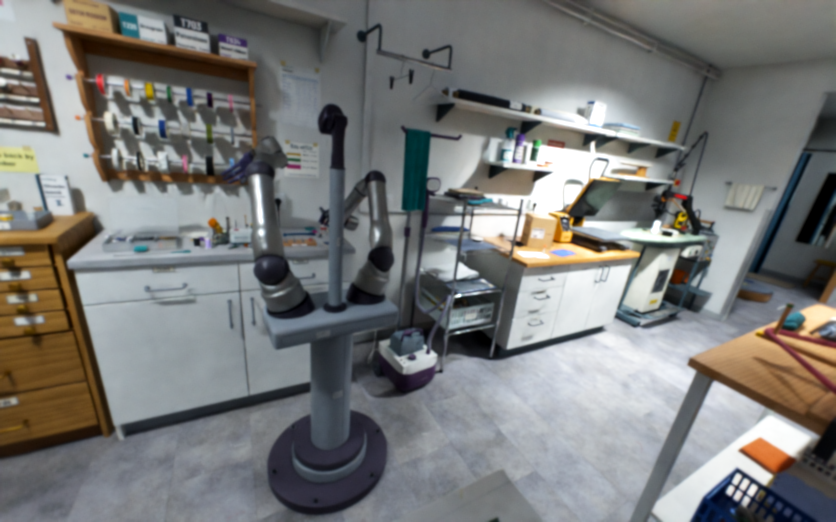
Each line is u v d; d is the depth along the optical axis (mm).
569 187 3123
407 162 1676
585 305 2809
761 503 1340
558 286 2541
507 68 2389
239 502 1379
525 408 2090
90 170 1536
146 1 1442
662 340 3161
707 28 2682
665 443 1262
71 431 1529
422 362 2071
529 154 2756
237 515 1332
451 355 2536
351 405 1948
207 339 1593
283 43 1720
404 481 1547
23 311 1260
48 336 1342
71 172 1509
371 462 1566
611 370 2593
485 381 2293
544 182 2946
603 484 1651
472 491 582
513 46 2353
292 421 1793
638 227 3925
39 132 1422
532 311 2487
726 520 1200
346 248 1770
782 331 1189
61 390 1424
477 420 1951
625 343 3023
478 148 2500
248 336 1682
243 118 1746
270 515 1346
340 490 1425
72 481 1382
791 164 3199
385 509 1419
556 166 2948
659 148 3560
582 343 2935
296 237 1851
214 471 1489
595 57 2743
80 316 1397
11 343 1295
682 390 2454
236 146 1773
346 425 1515
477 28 2184
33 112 1380
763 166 3368
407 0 1930
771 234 5280
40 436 1443
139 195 1650
